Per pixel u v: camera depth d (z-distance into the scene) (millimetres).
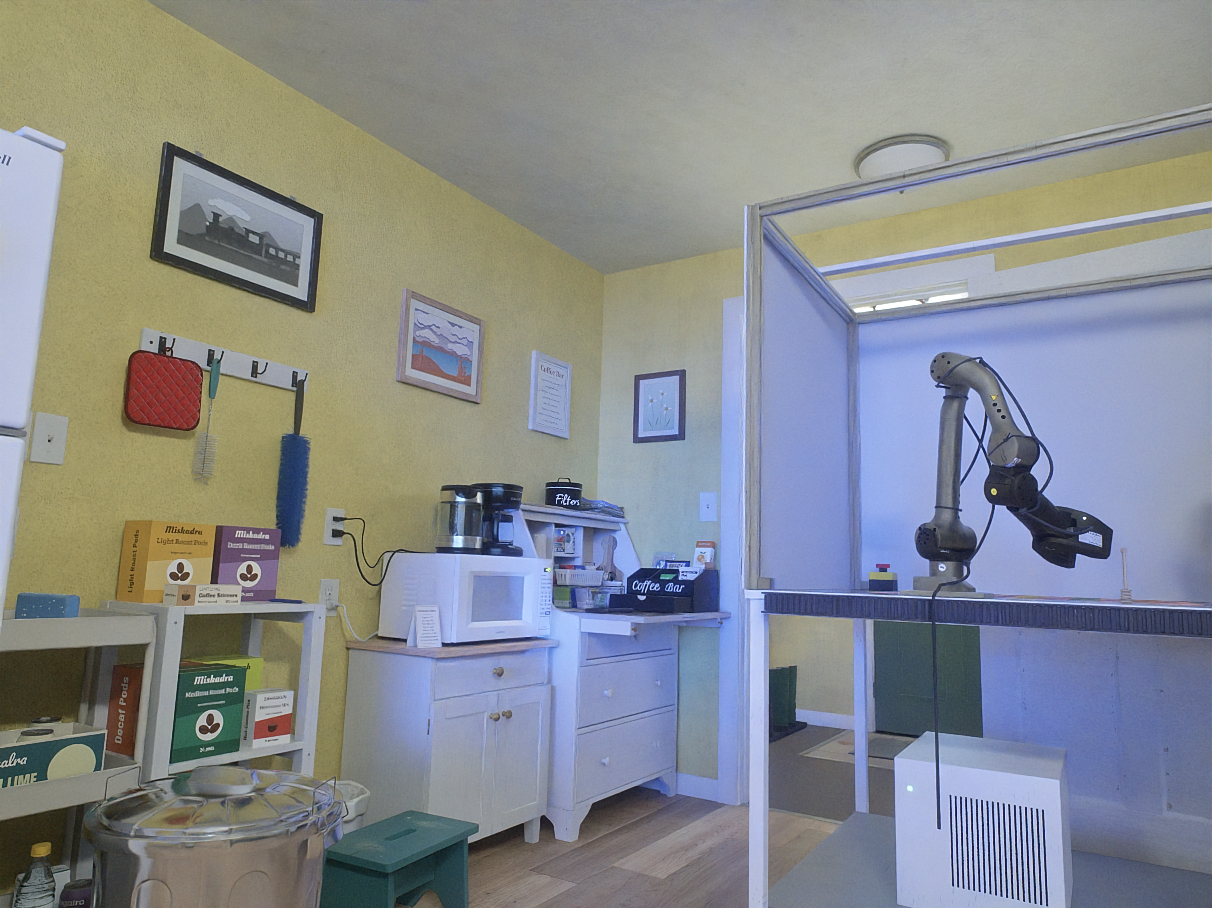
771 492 1940
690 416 3599
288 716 2020
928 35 2156
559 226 3426
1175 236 2575
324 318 2546
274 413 2378
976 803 1663
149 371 2018
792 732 4759
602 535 3708
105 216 2005
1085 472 2251
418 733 2335
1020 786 1627
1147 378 2205
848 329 2627
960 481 1643
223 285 2262
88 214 1972
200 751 1826
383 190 2781
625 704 3063
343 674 2538
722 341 3563
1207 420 2123
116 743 1855
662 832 2864
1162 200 2731
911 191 2805
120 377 2016
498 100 2519
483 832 2465
